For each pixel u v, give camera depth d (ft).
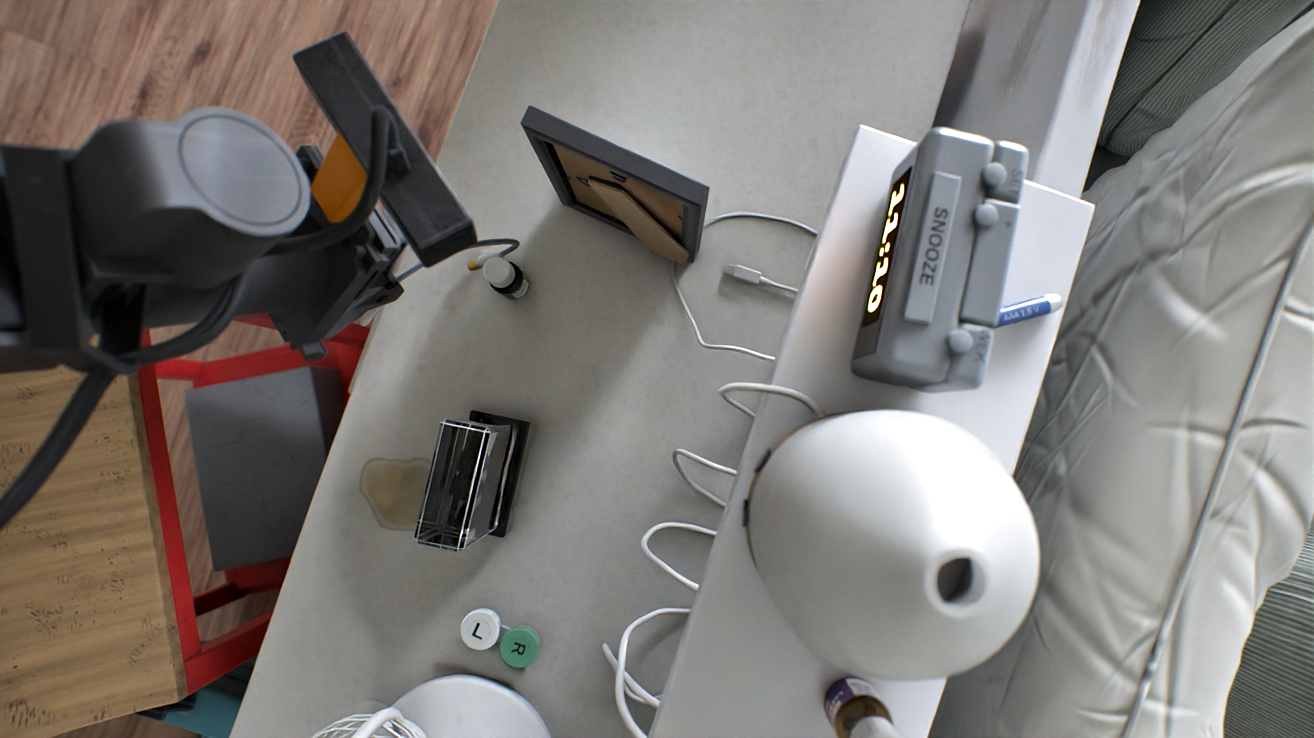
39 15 4.673
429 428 2.102
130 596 2.089
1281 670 2.098
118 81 4.653
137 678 2.076
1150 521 1.212
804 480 0.998
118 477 2.109
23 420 2.118
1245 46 2.116
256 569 3.991
